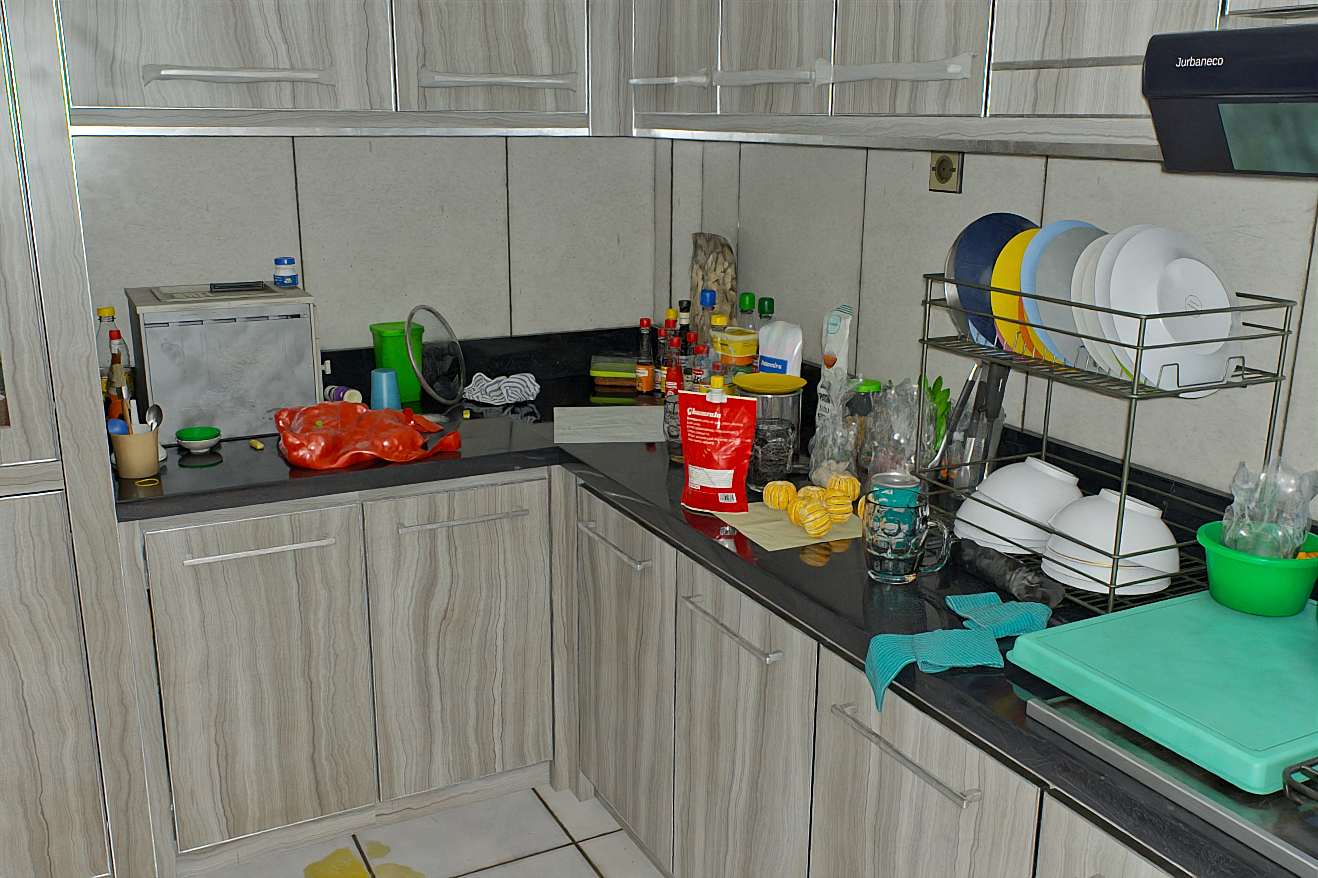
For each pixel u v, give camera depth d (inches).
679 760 85.93
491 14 97.64
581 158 118.77
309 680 93.12
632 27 101.53
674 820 87.82
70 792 86.45
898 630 63.01
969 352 70.67
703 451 80.22
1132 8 56.89
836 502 78.13
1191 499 72.71
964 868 58.91
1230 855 44.15
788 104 82.61
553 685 103.57
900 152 94.05
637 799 93.38
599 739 98.88
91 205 100.08
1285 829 45.38
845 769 67.16
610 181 120.77
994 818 56.51
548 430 102.00
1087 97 59.82
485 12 97.38
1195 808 46.54
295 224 107.84
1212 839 45.10
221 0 88.42
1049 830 53.35
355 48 93.47
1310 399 66.15
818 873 70.99
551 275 120.27
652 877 94.44
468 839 99.21
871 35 73.96
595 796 105.39
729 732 78.76
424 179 112.17
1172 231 64.80
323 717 94.39
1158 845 46.94
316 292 110.11
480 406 110.11
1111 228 76.77
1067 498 72.37
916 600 66.92
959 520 75.13
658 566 85.30
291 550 90.02
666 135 98.63
